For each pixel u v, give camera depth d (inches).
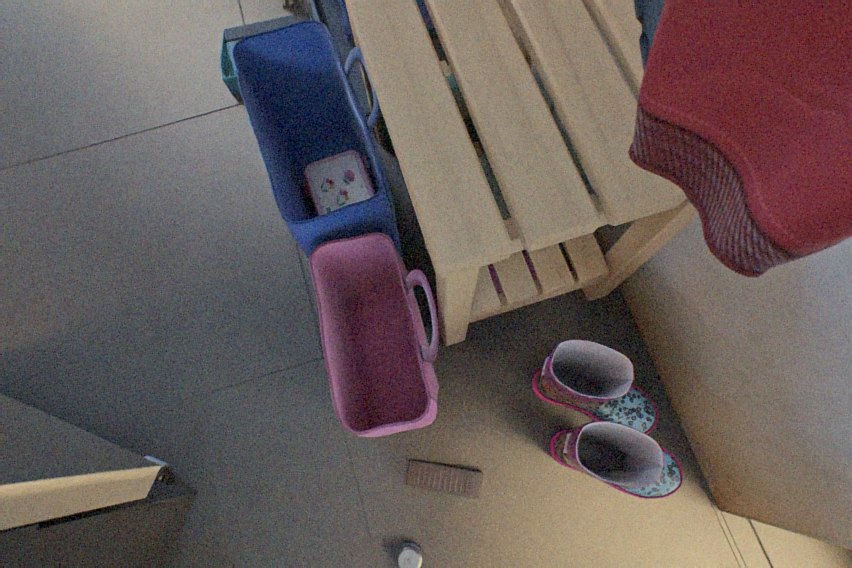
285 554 30.26
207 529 30.82
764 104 7.36
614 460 30.79
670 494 29.74
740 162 8.03
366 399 32.60
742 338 23.31
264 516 30.96
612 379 27.12
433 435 32.18
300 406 32.99
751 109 7.58
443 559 29.93
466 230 17.29
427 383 23.22
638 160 9.67
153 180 38.66
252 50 28.77
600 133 18.33
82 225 37.63
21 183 38.93
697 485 30.76
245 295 35.50
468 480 30.23
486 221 17.37
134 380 33.85
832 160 6.20
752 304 21.93
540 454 31.62
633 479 24.25
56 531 19.30
